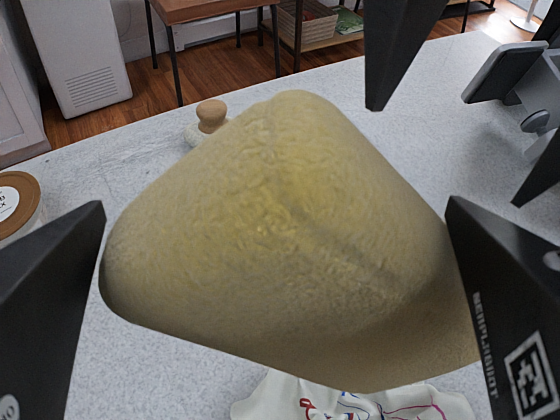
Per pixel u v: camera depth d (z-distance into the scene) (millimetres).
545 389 52
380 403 260
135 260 74
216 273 66
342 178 59
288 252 61
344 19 1942
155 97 1742
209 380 273
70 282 76
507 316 66
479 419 251
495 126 461
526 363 58
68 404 256
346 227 61
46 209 364
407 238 71
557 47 382
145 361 280
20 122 1310
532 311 58
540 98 392
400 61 98
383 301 76
